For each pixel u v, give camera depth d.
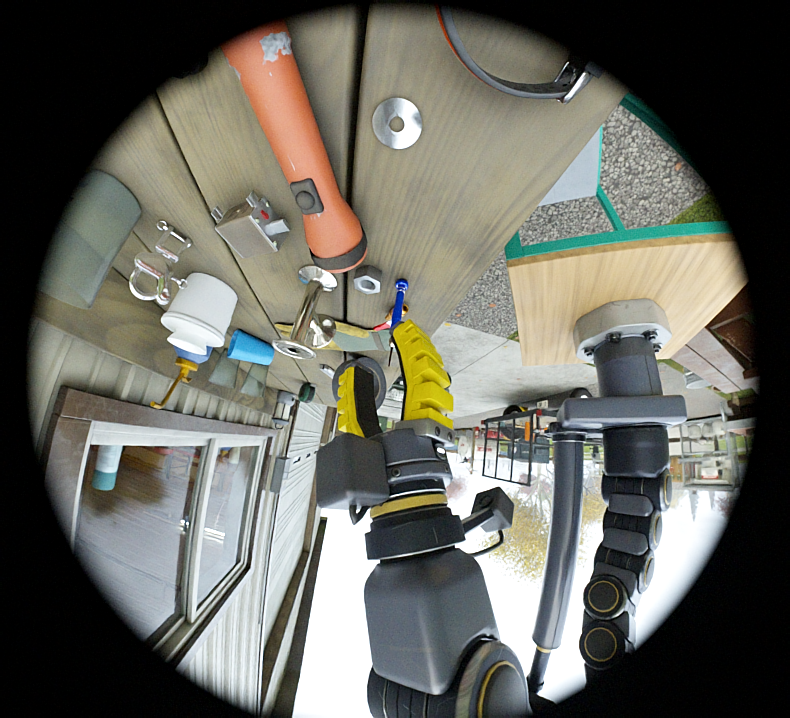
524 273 0.280
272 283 0.294
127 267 0.262
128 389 0.357
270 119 0.086
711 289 0.186
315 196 0.131
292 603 3.037
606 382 0.296
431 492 0.094
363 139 0.121
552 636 0.225
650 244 0.182
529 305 0.341
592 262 0.230
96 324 0.250
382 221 0.188
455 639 0.052
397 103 0.097
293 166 0.113
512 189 0.138
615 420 0.250
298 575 3.937
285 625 2.485
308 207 0.134
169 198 0.159
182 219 0.186
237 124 0.107
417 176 0.144
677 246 0.163
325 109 0.103
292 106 0.083
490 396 3.932
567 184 0.525
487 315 1.711
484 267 0.220
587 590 0.194
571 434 0.328
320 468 0.087
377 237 0.206
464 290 0.261
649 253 0.187
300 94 0.082
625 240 0.201
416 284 0.265
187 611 0.572
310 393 0.873
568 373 2.451
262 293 0.321
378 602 0.070
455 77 0.080
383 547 0.078
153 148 0.110
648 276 0.216
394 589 0.068
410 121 0.106
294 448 3.041
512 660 0.051
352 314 0.353
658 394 0.235
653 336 0.248
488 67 0.072
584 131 0.087
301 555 4.805
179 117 0.093
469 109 0.095
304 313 0.250
